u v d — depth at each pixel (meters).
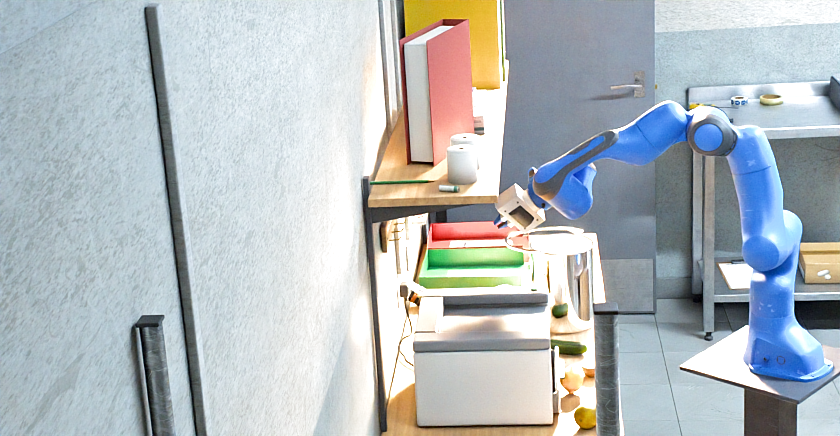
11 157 1.134
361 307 3.189
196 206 1.717
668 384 5.353
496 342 3.363
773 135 5.405
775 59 5.818
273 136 2.219
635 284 5.976
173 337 1.595
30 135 1.177
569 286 3.913
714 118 3.422
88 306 1.307
